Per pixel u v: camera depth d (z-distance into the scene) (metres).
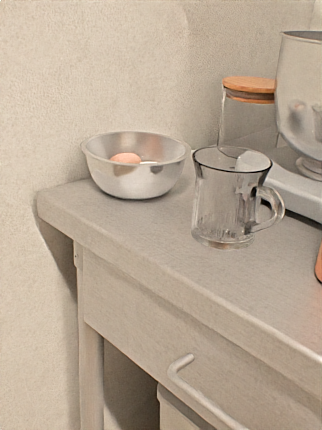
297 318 0.417
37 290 0.734
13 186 0.639
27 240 0.687
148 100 0.758
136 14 0.683
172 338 0.523
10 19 0.557
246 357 0.447
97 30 0.646
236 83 0.727
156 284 0.498
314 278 0.478
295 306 0.433
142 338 0.567
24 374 0.778
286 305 0.433
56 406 0.864
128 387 1.010
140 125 0.765
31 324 0.750
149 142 0.698
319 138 0.556
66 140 0.674
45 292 0.747
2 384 0.751
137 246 0.516
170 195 0.648
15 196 0.647
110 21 0.656
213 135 0.911
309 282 0.470
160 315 0.528
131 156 0.654
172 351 0.530
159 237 0.537
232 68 0.880
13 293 0.703
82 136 0.691
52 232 0.715
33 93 0.611
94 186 0.662
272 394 0.436
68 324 0.810
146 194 0.606
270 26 0.917
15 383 0.771
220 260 0.499
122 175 0.584
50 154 0.663
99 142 0.673
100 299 0.613
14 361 0.752
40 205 0.635
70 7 0.606
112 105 0.710
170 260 0.493
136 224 0.563
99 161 0.590
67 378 0.859
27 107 0.612
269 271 0.485
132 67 0.712
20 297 0.715
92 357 0.741
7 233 0.659
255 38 0.897
